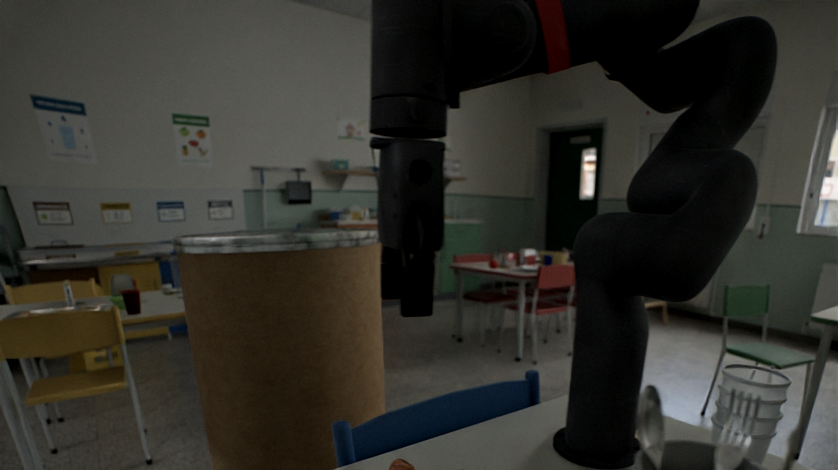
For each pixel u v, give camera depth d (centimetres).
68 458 186.9
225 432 122.9
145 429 211.6
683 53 56.9
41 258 303.7
